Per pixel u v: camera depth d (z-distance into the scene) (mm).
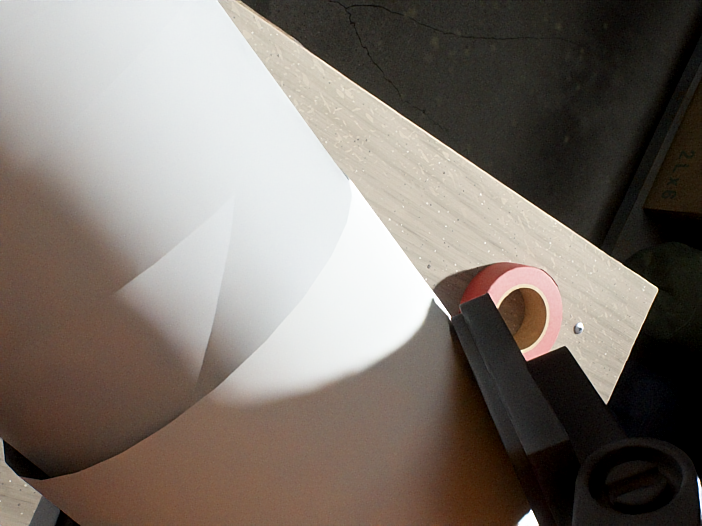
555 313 442
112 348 84
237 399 89
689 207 1368
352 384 97
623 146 1551
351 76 1258
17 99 74
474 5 1348
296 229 93
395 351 102
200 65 87
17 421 91
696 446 1349
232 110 90
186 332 86
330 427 95
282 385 91
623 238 1447
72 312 82
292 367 91
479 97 1378
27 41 74
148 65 81
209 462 91
